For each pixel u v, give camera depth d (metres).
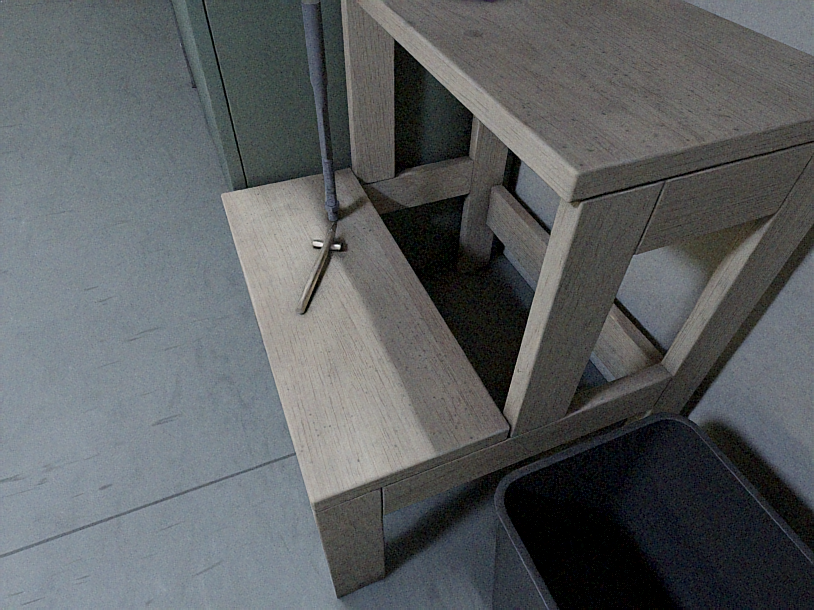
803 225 0.387
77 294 0.863
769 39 0.381
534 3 0.429
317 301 0.526
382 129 0.659
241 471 0.654
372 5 0.446
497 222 0.808
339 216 0.623
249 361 0.773
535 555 0.541
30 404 0.717
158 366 0.764
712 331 0.456
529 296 0.874
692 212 0.319
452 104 0.706
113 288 0.874
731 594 0.437
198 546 0.592
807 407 0.479
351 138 0.662
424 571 0.577
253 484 0.643
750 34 0.387
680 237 0.333
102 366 0.763
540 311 0.342
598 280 0.330
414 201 0.758
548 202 0.772
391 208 0.750
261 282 0.544
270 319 0.508
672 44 0.371
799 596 0.379
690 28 0.394
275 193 0.654
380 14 0.435
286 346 0.486
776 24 0.417
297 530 0.606
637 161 0.268
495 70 0.337
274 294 0.532
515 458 0.480
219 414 0.710
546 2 0.431
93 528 0.604
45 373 0.753
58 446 0.675
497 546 0.439
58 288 0.872
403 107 0.681
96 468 0.655
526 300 0.867
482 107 0.321
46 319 0.824
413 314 0.516
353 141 0.657
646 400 0.510
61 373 0.754
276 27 0.560
